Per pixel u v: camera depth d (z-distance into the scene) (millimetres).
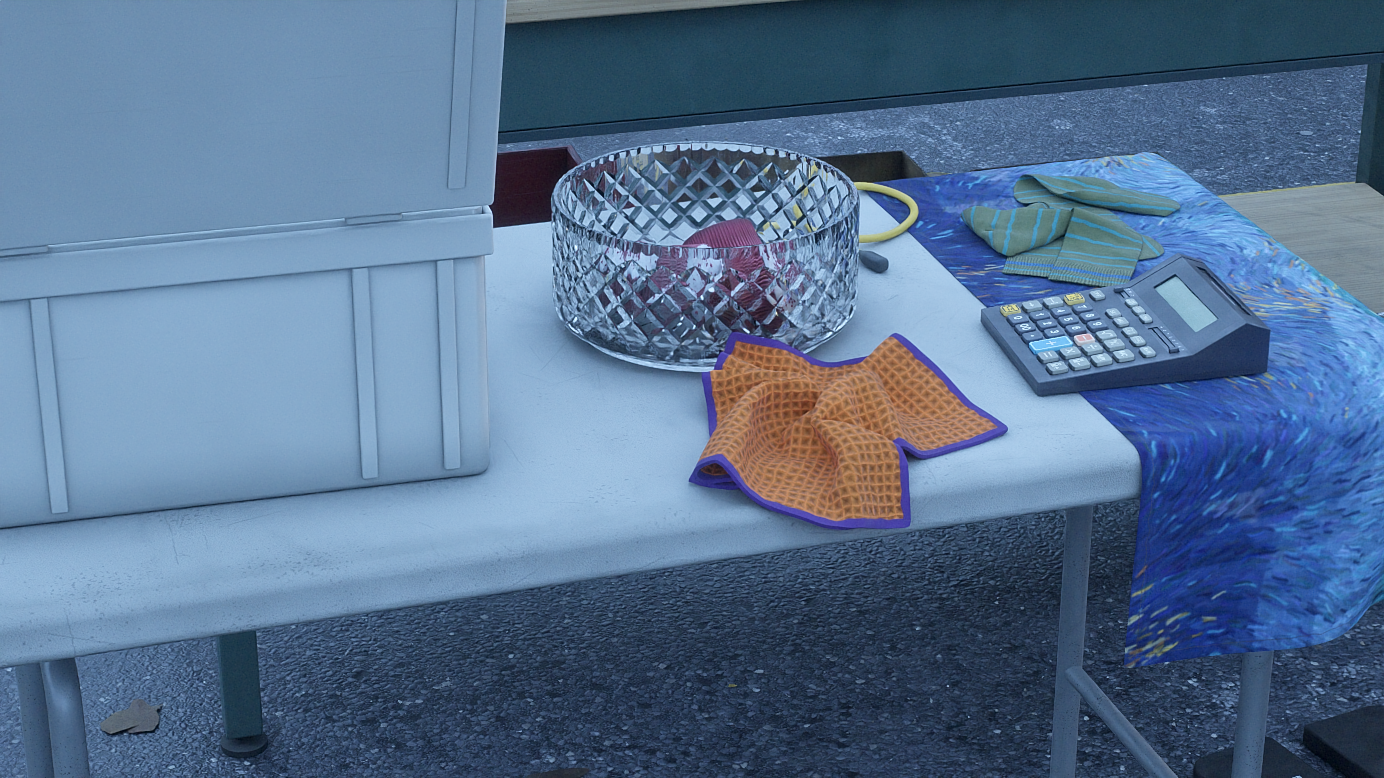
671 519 2035
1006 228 2498
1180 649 2213
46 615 1911
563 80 2921
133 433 2008
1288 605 2219
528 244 2509
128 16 1797
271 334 2004
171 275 1961
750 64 2971
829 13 2972
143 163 1886
